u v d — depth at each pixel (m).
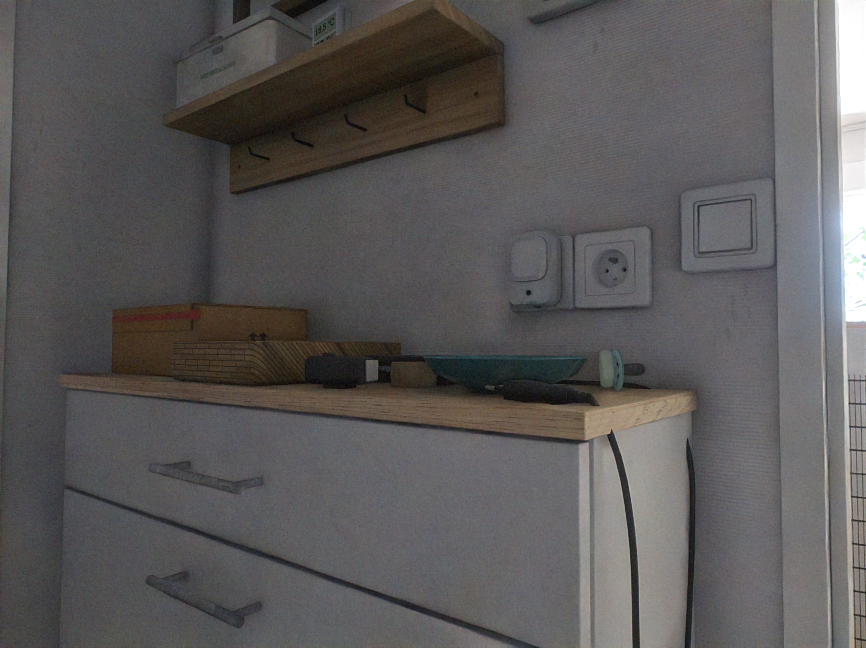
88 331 0.933
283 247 0.968
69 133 0.918
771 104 0.547
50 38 0.901
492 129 0.731
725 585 0.556
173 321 0.778
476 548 0.426
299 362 0.641
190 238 1.068
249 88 0.812
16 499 0.854
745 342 0.553
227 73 0.860
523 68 0.707
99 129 0.952
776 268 0.540
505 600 0.410
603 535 0.403
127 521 0.737
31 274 0.874
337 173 0.896
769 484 0.537
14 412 0.854
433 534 0.450
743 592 0.547
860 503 1.479
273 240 0.985
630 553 0.396
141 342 0.838
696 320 0.580
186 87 0.921
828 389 0.522
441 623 0.443
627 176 0.626
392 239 0.824
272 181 0.967
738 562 0.550
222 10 1.099
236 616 0.540
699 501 0.573
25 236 0.869
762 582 0.538
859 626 1.471
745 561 0.547
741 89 0.562
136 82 1.000
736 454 0.554
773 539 0.534
